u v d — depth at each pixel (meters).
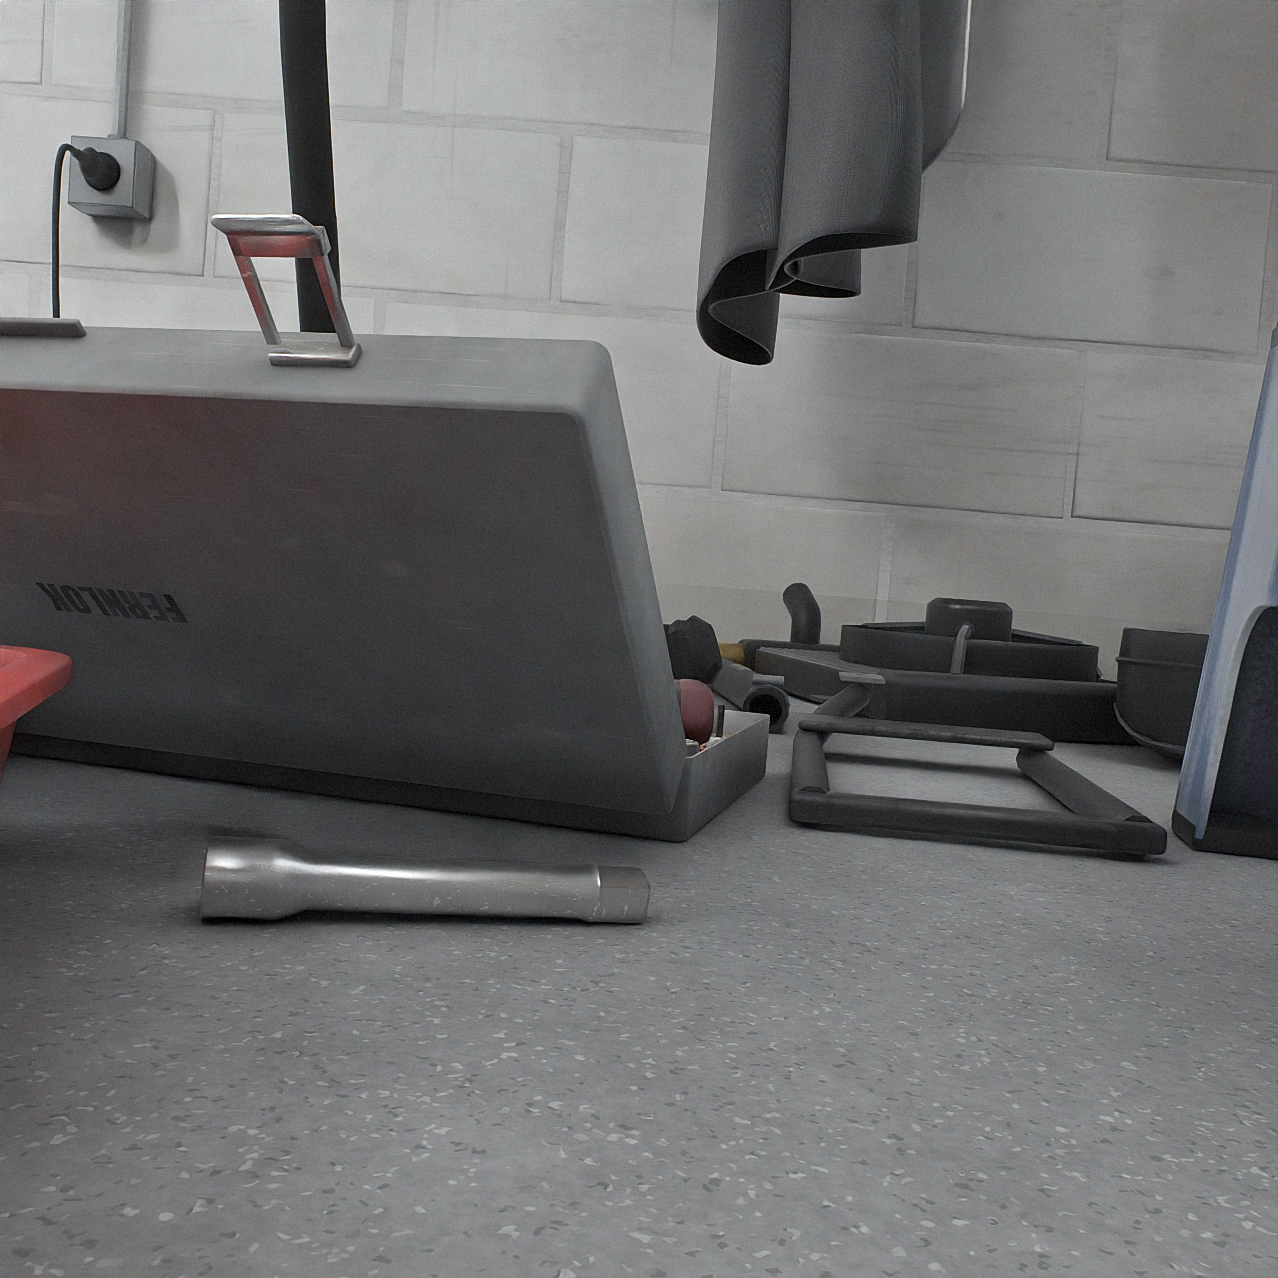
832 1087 0.262
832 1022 0.301
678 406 1.441
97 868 0.388
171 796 0.506
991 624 1.100
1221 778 0.596
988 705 0.948
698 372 1.439
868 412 1.435
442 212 1.437
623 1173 0.217
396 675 0.438
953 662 1.015
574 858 0.452
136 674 0.480
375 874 0.349
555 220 1.435
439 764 0.478
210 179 1.442
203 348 0.364
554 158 1.431
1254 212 1.414
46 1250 0.181
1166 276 1.420
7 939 0.315
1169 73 1.409
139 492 0.393
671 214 1.430
